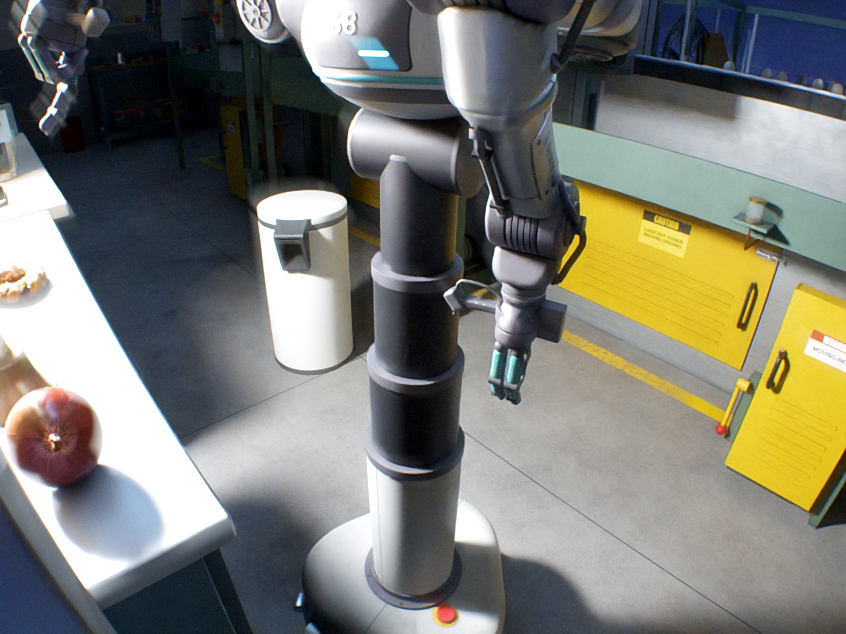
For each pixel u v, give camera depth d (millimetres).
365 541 1047
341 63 462
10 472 111
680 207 1447
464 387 1931
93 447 370
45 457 341
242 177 3343
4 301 606
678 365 2076
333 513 1421
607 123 2415
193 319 2260
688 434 1733
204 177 4186
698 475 1568
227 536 375
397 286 633
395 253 628
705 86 2295
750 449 1419
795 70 4068
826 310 1152
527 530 1395
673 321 2029
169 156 4861
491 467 1596
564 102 2256
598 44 412
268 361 2018
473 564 1009
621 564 1296
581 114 2379
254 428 1694
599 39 407
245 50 2926
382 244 643
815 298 1165
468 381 1962
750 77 2119
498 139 306
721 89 2244
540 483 1543
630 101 2288
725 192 1333
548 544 1355
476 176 590
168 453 418
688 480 1551
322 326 1878
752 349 1816
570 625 1150
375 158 585
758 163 1964
